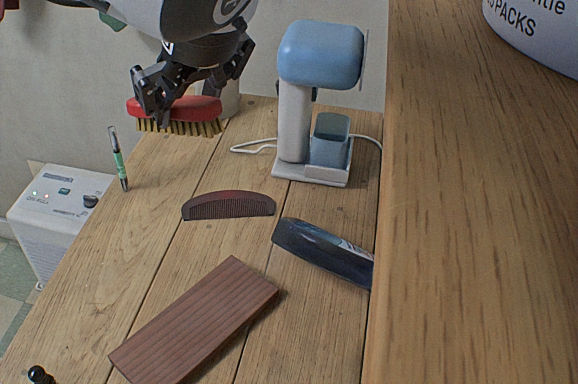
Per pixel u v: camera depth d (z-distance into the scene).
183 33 0.276
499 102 0.178
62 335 0.580
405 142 0.157
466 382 0.094
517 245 0.123
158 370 0.533
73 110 1.307
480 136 0.161
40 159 1.480
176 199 0.779
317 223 0.745
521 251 0.121
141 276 0.660
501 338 0.102
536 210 0.133
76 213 1.232
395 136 0.160
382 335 0.104
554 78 0.196
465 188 0.140
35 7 1.110
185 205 0.762
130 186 0.800
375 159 0.865
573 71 0.192
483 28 0.232
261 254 0.697
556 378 0.093
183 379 0.531
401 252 0.122
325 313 0.621
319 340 0.590
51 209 1.240
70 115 1.323
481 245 0.123
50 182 1.321
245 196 0.779
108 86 1.225
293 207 0.771
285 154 0.809
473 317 0.106
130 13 0.265
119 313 0.612
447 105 0.175
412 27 0.228
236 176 0.824
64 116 1.331
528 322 0.104
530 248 0.122
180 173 0.828
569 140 0.161
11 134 1.436
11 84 1.296
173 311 0.597
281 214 0.768
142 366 0.536
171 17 0.259
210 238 0.718
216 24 0.286
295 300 0.637
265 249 0.704
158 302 0.628
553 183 0.143
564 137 0.162
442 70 0.196
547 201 0.136
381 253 0.125
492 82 0.190
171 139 0.900
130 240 0.710
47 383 0.482
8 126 1.415
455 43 0.216
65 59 1.197
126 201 0.773
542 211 0.133
